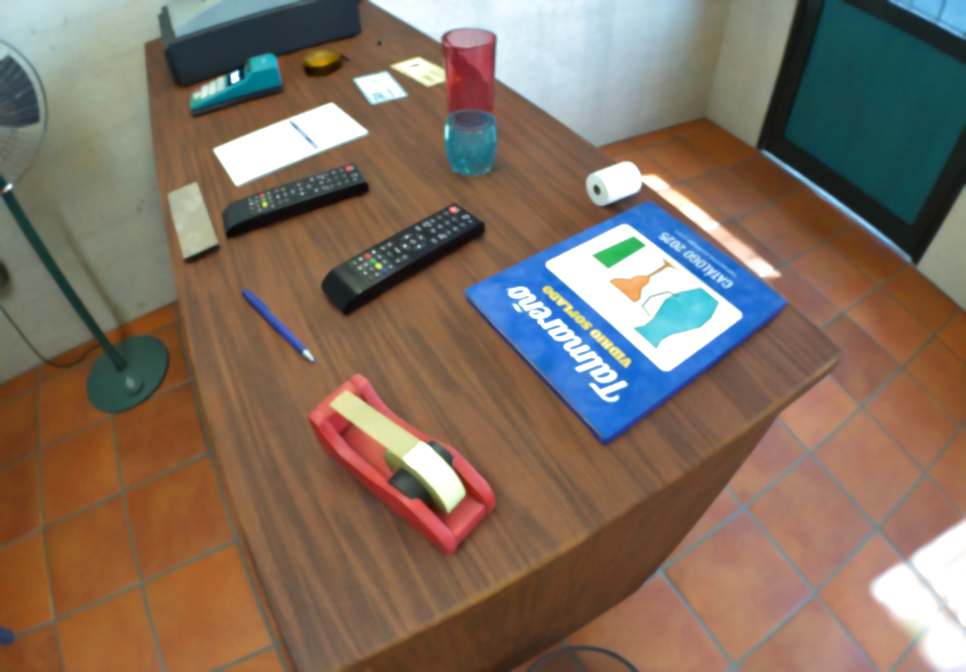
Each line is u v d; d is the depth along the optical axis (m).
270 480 0.448
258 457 0.463
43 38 1.076
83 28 1.126
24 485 1.378
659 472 0.452
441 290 0.591
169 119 0.898
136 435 1.513
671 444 0.469
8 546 1.245
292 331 0.556
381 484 0.404
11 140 1.191
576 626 1.094
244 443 0.471
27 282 1.484
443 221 0.633
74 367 1.685
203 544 1.306
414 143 0.789
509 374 0.520
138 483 1.413
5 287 1.442
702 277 0.586
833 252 2.034
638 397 0.487
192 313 0.575
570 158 0.759
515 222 0.664
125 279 1.706
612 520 0.428
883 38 1.708
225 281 0.607
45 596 1.166
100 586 1.205
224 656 1.123
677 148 2.507
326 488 0.445
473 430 0.481
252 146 0.797
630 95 2.368
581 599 0.810
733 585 1.233
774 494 1.385
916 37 1.572
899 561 1.226
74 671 1.049
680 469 0.453
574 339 0.531
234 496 0.438
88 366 1.685
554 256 0.607
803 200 2.264
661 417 0.487
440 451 0.407
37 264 1.471
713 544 1.306
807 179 2.352
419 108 0.864
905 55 1.660
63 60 1.148
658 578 1.257
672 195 2.251
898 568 1.213
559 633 1.023
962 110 1.551
